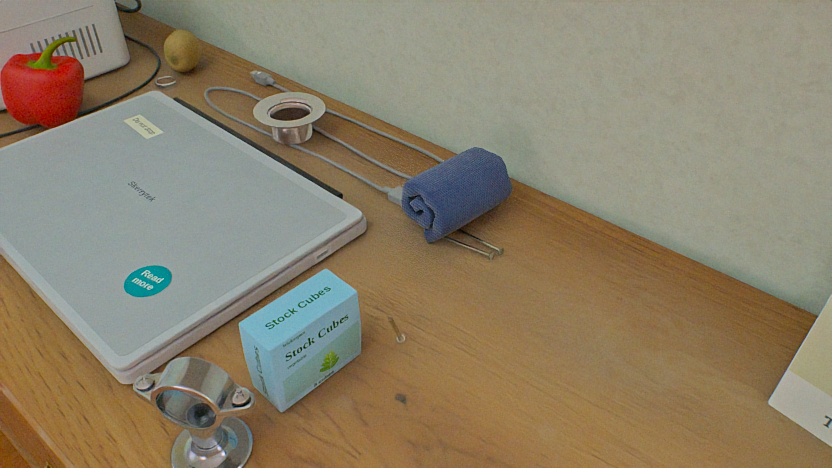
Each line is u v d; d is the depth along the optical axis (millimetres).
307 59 772
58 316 471
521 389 436
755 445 406
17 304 485
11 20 672
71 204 546
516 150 632
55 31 711
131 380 427
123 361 419
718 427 416
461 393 432
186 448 392
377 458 394
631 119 536
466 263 533
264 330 388
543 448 401
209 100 731
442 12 608
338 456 394
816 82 433
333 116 715
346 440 403
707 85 482
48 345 456
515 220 578
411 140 680
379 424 412
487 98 624
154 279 478
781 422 419
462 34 606
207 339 464
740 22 445
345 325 422
